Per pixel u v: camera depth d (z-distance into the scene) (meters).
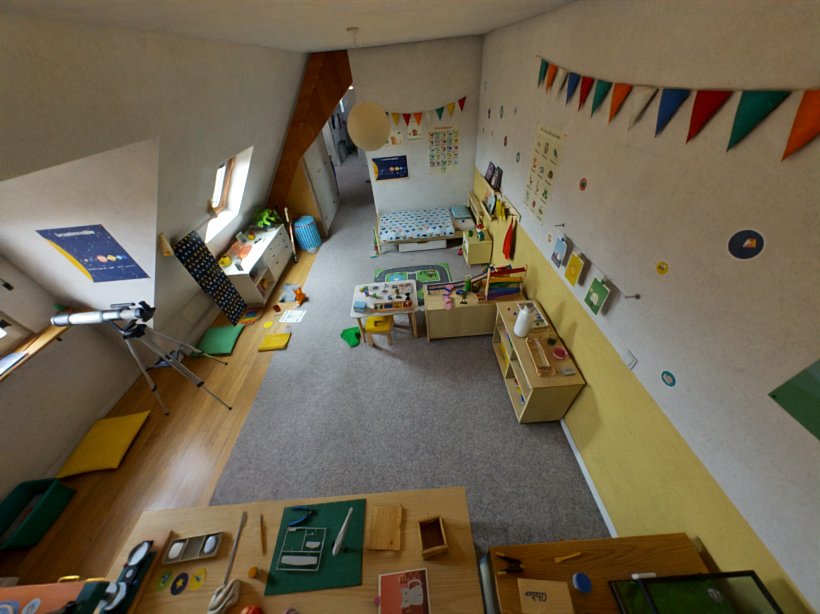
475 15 1.760
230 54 1.908
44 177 1.720
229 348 3.107
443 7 1.390
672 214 1.132
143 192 1.809
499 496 1.911
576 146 1.729
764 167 0.827
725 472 1.016
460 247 4.406
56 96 1.009
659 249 1.207
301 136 4.022
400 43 3.377
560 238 1.916
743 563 0.983
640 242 1.306
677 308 1.148
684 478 1.186
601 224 1.564
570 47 1.700
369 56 3.449
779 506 0.864
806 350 0.772
